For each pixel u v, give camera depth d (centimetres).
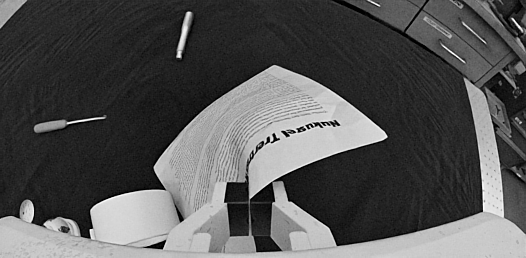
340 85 39.3
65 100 28.7
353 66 42.2
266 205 8.2
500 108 95.1
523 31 39.1
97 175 25.6
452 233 5.0
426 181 34.4
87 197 24.1
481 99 50.6
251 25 42.0
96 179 25.4
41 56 31.1
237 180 12.1
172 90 33.0
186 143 23.4
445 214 32.3
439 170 35.9
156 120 30.5
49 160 24.4
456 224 5.5
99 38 35.1
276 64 38.6
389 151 35.4
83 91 30.1
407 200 32.2
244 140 11.5
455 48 68.9
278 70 24.6
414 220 30.9
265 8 45.3
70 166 25.1
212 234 7.3
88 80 31.0
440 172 35.8
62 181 23.9
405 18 70.5
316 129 10.0
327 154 8.5
